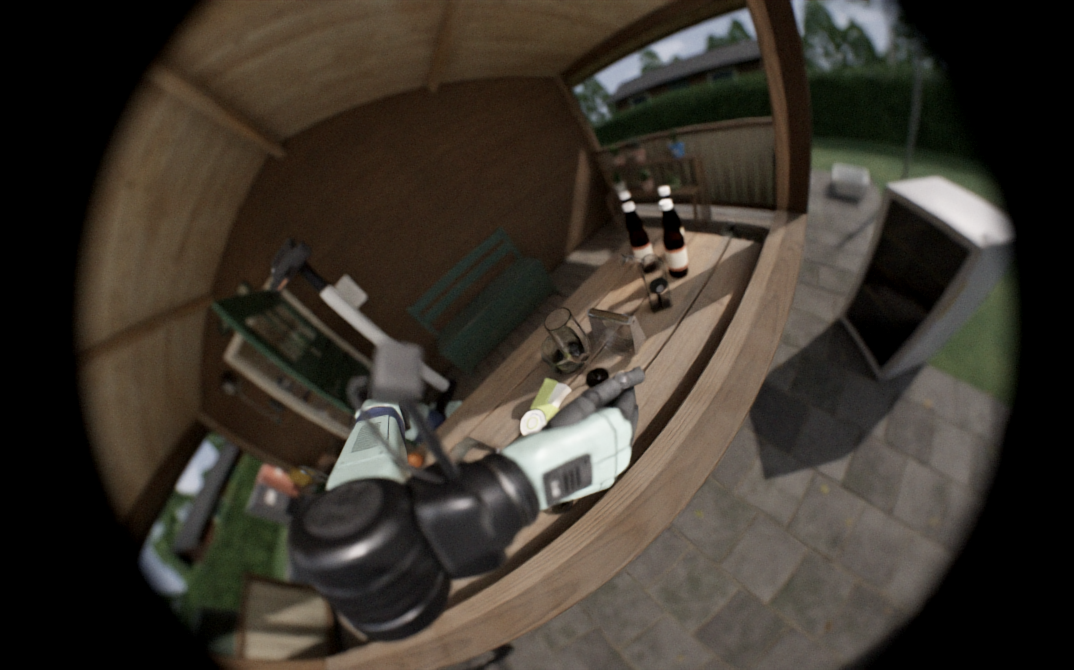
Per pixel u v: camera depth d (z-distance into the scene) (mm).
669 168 1970
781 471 603
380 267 1756
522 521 107
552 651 453
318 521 52
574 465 138
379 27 492
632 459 357
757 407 848
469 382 2155
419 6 472
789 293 277
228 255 836
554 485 129
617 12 803
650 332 522
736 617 301
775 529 466
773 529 471
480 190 2017
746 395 238
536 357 663
